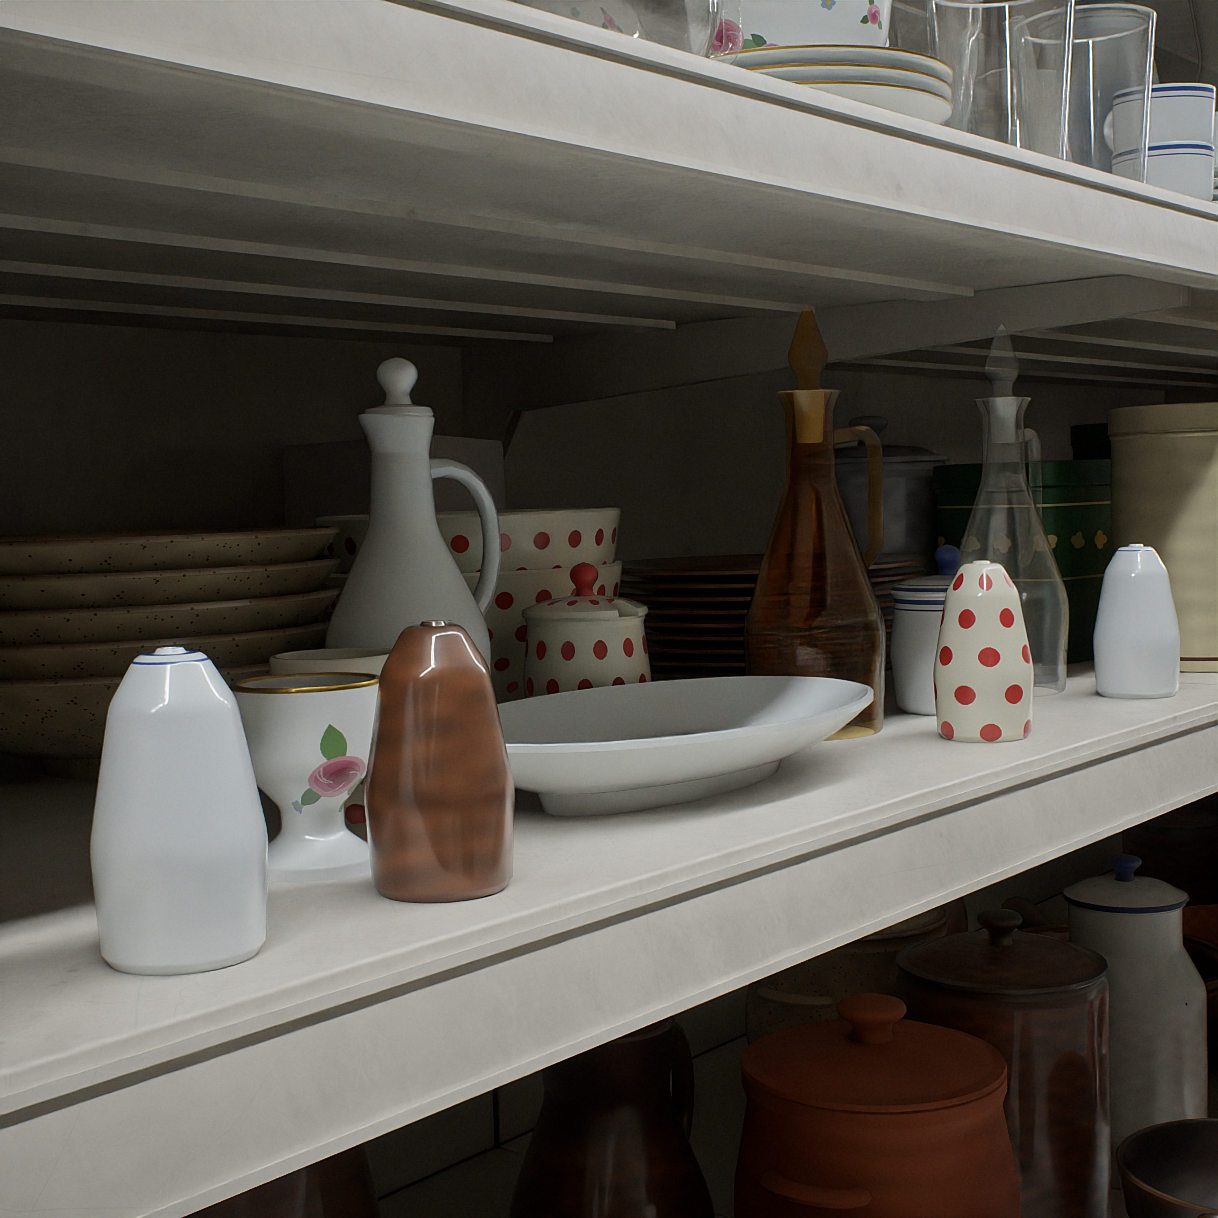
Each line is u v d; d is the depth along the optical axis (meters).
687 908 0.531
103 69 0.383
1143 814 0.777
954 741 0.766
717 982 0.534
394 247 0.763
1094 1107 1.108
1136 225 0.801
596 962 0.496
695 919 0.533
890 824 0.621
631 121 0.516
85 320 1.021
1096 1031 1.108
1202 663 0.998
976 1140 0.911
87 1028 0.384
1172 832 1.815
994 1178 0.916
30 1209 0.355
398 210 0.651
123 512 1.065
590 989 0.492
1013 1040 1.087
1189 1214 1.002
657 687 0.754
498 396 1.266
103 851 0.425
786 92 0.583
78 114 0.487
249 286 0.870
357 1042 0.426
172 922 0.422
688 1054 1.065
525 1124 1.360
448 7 0.462
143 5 0.385
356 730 0.526
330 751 0.522
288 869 0.525
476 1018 0.457
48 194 0.609
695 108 0.543
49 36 0.361
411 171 0.587
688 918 0.530
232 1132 0.395
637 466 1.450
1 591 0.670
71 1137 0.365
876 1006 0.950
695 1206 0.974
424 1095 0.439
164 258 0.775
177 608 0.679
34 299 0.899
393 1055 0.434
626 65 0.520
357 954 0.439
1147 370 1.757
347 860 0.531
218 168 0.571
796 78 0.689
